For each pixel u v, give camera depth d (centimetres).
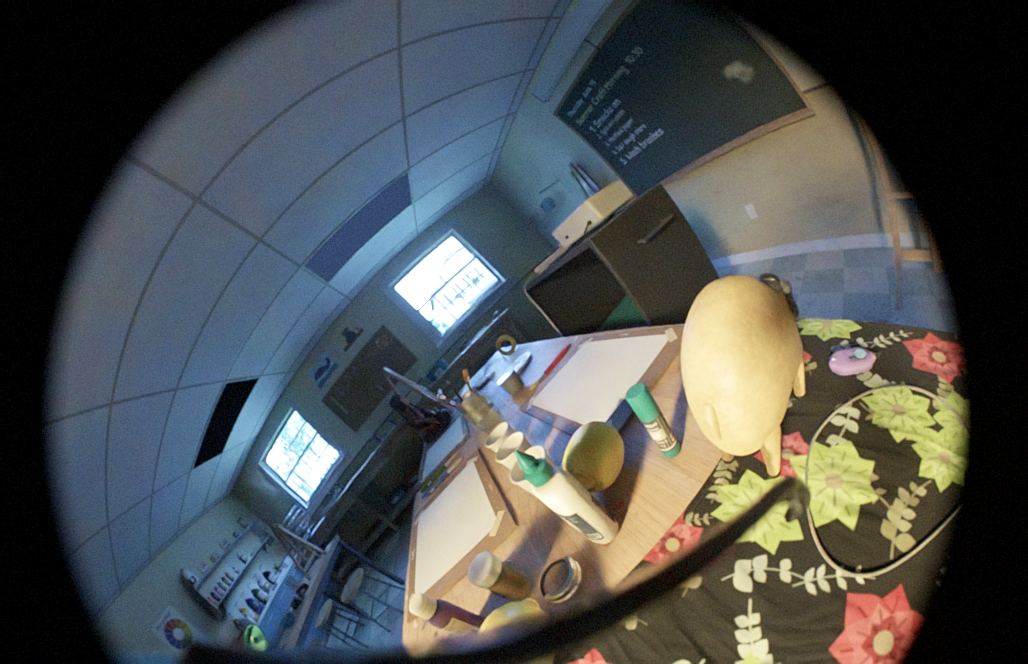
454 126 137.4
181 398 104.7
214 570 178.0
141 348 51.2
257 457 295.5
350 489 287.2
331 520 288.0
